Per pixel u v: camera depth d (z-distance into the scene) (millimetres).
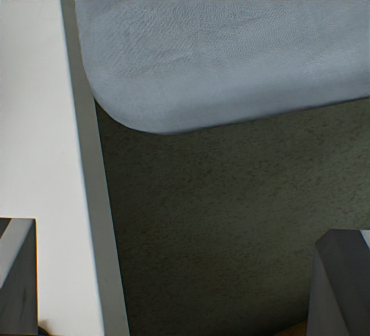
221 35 336
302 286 952
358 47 305
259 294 950
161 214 842
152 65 346
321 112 784
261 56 322
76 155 501
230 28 336
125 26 365
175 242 872
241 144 796
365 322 111
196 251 886
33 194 502
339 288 123
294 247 905
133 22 364
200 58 336
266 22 328
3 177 521
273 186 839
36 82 549
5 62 574
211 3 347
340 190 857
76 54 562
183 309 948
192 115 341
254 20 332
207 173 814
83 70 560
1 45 585
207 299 942
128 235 855
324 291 131
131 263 884
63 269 464
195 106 338
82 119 525
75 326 442
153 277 904
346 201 869
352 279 122
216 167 811
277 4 330
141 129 358
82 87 546
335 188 854
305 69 314
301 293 960
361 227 899
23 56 568
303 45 315
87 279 453
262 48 323
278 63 319
